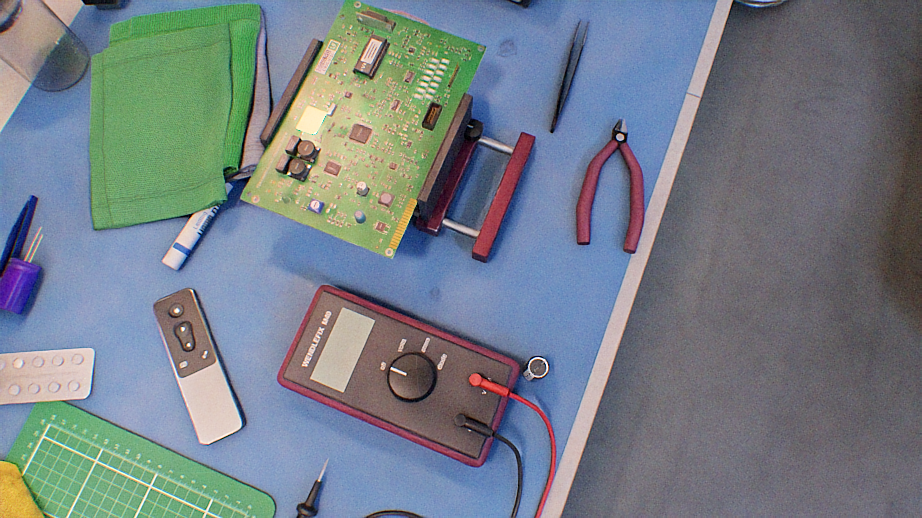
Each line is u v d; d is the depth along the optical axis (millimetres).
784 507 1361
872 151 1588
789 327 1466
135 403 531
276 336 547
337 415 530
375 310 517
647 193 586
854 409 1418
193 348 538
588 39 628
